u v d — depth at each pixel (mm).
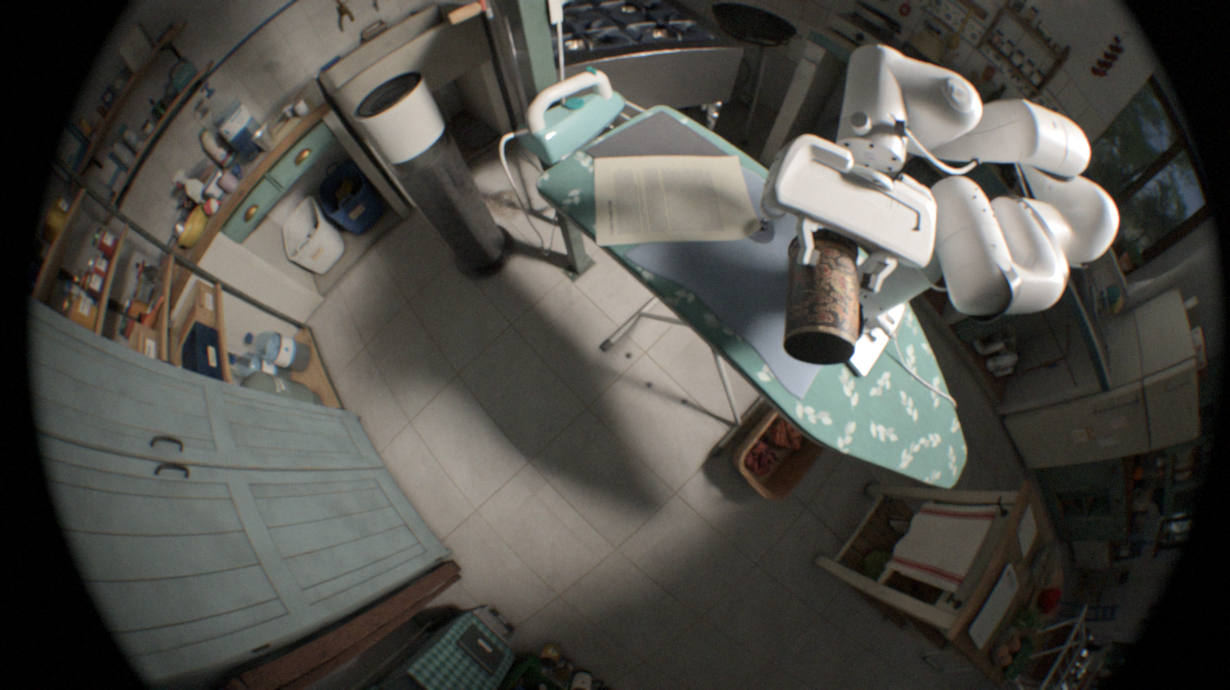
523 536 1190
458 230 1209
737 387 1393
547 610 1086
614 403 1368
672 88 1002
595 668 992
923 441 461
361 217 1473
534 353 1426
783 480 1179
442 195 1010
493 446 1302
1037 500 407
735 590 1120
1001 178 723
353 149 1096
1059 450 836
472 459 1281
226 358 668
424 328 1453
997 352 1377
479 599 1083
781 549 1173
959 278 252
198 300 619
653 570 1156
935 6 608
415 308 1484
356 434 1147
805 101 1308
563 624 1066
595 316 1481
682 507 1240
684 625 1071
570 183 608
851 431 472
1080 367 694
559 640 1038
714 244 569
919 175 1060
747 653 1008
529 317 1476
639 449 1312
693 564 1163
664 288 542
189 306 638
